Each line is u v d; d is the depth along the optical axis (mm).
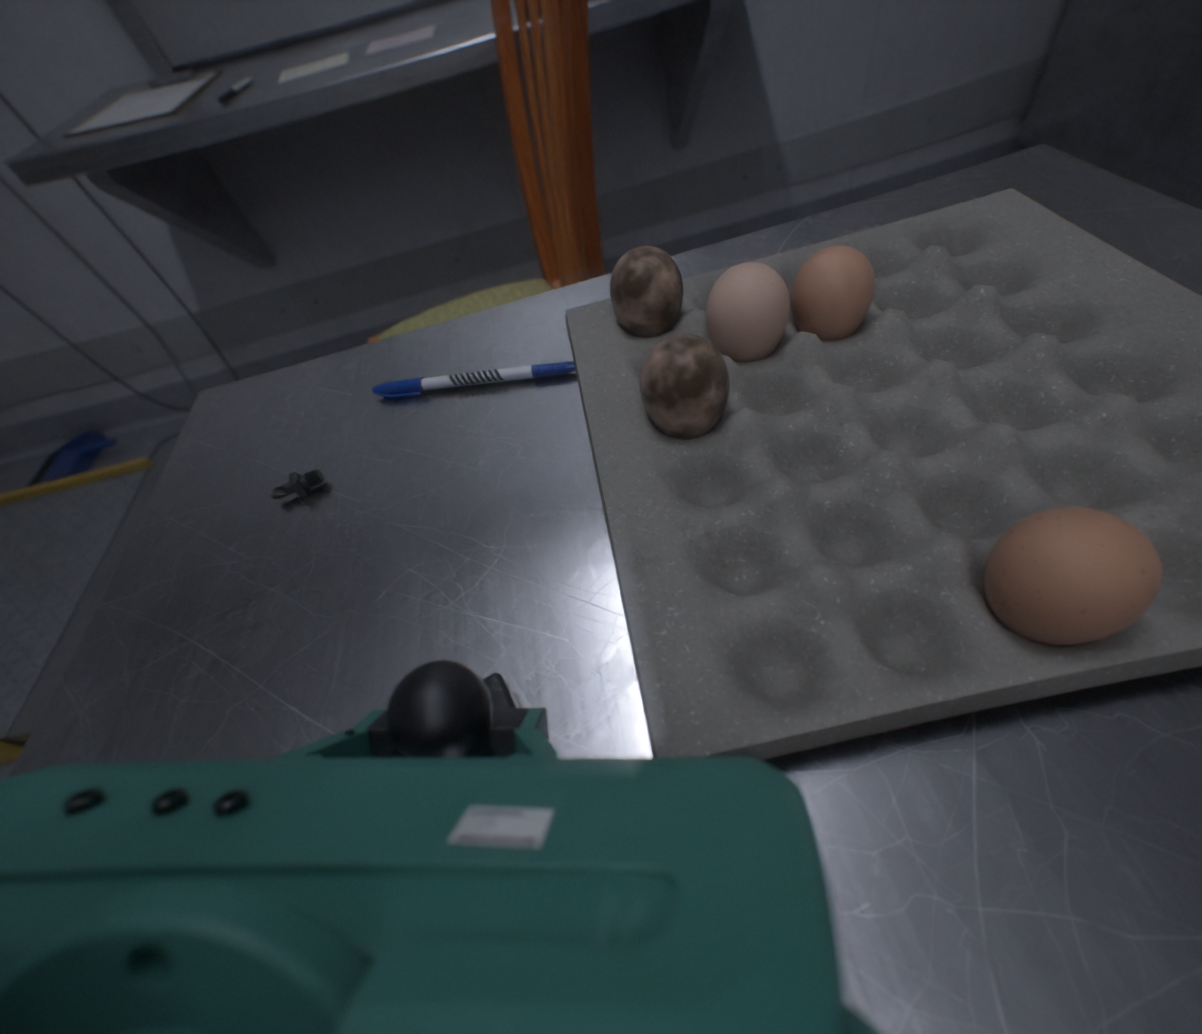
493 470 326
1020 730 194
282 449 379
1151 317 264
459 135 1619
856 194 1971
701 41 1264
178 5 1324
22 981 78
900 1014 158
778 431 272
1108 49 1548
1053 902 166
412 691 160
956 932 166
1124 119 1546
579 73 737
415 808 117
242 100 1106
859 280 283
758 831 104
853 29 1621
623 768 128
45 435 2075
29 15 1329
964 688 180
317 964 77
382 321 1986
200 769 138
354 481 344
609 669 237
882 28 1635
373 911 94
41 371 1899
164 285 1771
